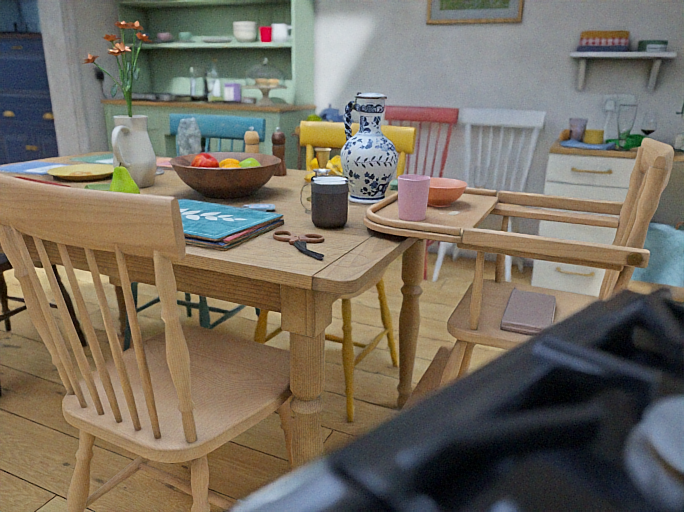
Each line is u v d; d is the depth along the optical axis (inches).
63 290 82.69
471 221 43.98
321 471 8.98
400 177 44.25
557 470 10.73
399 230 41.41
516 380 11.81
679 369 14.60
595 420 9.69
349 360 67.45
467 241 39.62
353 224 46.76
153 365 47.10
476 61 120.95
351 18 129.87
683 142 96.86
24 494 56.27
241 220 43.76
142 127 58.53
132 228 29.46
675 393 13.46
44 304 36.83
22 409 70.38
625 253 35.43
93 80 148.58
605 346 15.79
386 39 127.83
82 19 142.72
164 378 45.25
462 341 44.49
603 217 48.56
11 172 67.19
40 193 30.96
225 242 39.43
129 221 29.33
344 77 134.71
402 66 128.04
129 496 56.28
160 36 143.66
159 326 94.16
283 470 60.40
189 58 150.26
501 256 52.76
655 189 35.04
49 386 75.63
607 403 12.99
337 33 132.32
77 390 39.79
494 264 128.91
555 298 48.30
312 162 63.43
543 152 120.46
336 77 135.58
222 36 144.07
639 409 12.78
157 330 92.68
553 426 9.53
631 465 10.75
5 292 87.49
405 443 9.71
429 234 40.49
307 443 42.90
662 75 107.39
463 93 124.02
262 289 40.48
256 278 36.48
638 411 12.70
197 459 38.36
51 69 143.82
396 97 130.70
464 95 124.05
